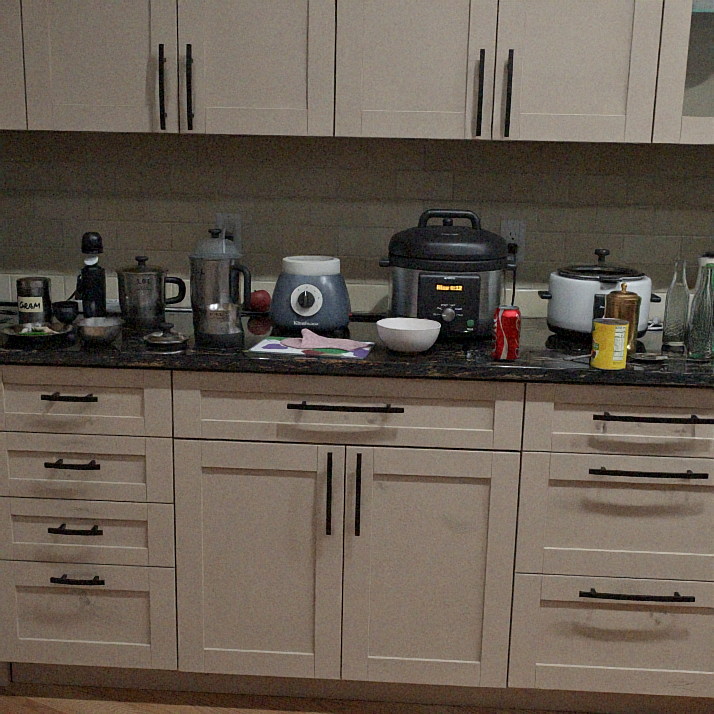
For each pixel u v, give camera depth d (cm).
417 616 223.4
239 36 224.6
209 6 223.6
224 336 217.8
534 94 223.5
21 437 218.8
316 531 219.5
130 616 227.8
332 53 223.5
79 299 259.0
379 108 226.3
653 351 224.6
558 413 211.0
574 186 258.3
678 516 214.4
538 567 218.2
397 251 231.2
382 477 216.6
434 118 225.3
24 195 267.7
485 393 210.2
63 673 242.0
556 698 235.4
